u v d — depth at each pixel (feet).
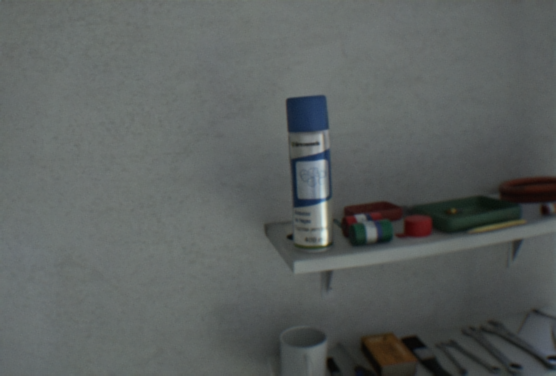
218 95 2.754
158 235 2.790
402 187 2.613
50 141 2.873
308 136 2.068
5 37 2.915
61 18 2.872
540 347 2.039
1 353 2.906
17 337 2.892
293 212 2.152
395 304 2.609
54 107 2.872
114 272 2.820
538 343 2.084
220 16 2.757
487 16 2.543
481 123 2.548
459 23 2.570
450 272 2.564
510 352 2.095
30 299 2.882
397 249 1.928
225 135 2.747
